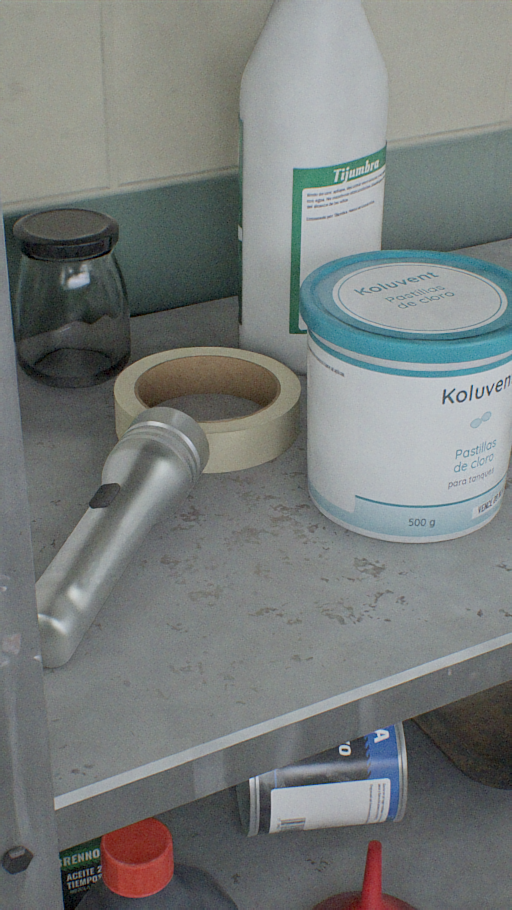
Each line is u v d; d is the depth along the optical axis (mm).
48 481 714
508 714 1158
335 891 994
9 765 488
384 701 581
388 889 997
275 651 594
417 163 971
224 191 903
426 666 588
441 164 982
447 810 1066
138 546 635
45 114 818
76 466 727
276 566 650
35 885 522
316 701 566
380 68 762
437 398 624
